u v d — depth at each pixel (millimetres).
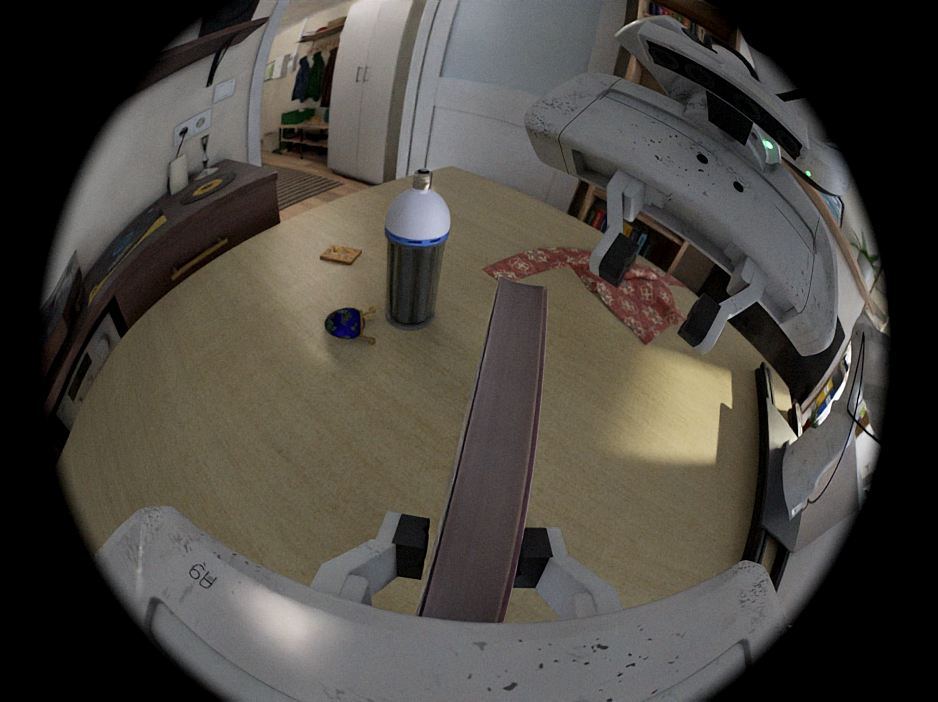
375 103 1758
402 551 80
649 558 247
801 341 74
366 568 69
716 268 891
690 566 233
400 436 309
